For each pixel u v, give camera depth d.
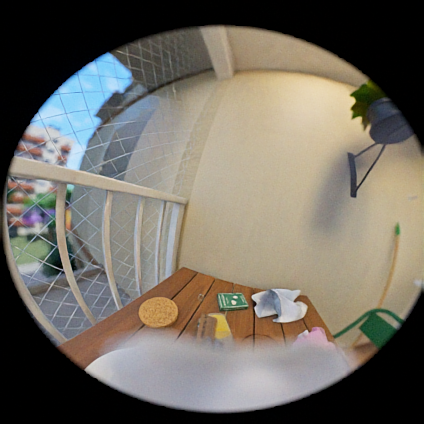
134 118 0.687
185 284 0.338
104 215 0.176
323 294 0.312
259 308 0.255
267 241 0.391
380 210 0.226
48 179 0.053
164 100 0.568
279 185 0.374
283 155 0.363
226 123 0.422
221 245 0.441
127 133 0.717
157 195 0.302
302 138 0.331
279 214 0.378
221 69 0.321
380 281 0.199
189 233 0.480
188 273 0.414
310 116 0.300
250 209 0.408
